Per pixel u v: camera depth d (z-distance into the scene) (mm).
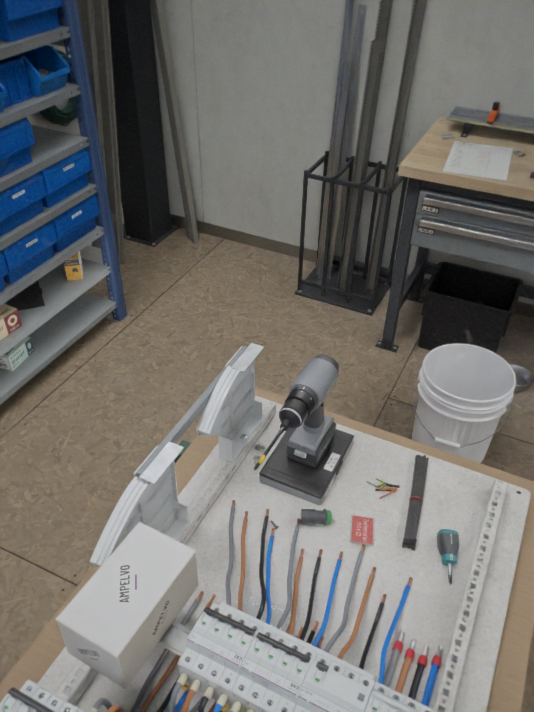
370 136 2800
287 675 735
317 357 1105
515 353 2823
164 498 1015
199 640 766
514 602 1034
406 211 2414
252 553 1069
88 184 2539
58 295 2597
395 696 742
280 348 2828
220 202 3449
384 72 2695
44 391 2592
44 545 2042
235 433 1222
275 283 3232
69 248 2521
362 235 3179
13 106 2118
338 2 2622
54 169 2316
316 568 1040
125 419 2476
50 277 2699
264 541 1074
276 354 2795
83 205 2512
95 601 781
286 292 3171
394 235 3035
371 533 1096
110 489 2215
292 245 3398
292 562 1035
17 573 1966
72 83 2313
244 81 2994
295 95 2923
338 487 1178
